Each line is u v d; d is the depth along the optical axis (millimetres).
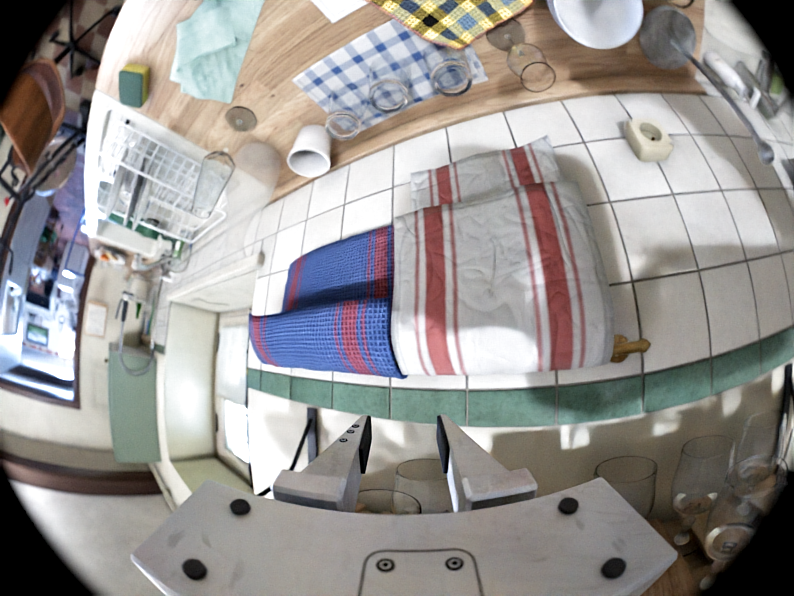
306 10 230
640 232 241
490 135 384
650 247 231
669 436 166
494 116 389
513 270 233
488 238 256
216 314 1339
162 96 298
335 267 421
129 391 896
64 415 699
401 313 276
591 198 284
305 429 401
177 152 457
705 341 164
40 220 859
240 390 1037
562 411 246
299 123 464
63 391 1361
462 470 79
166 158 465
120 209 697
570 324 195
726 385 128
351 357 299
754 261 123
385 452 346
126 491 677
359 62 334
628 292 238
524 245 231
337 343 303
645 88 239
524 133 354
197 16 173
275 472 442
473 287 250
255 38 257
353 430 113
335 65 336
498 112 390
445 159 416
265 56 297
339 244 433
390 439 348
